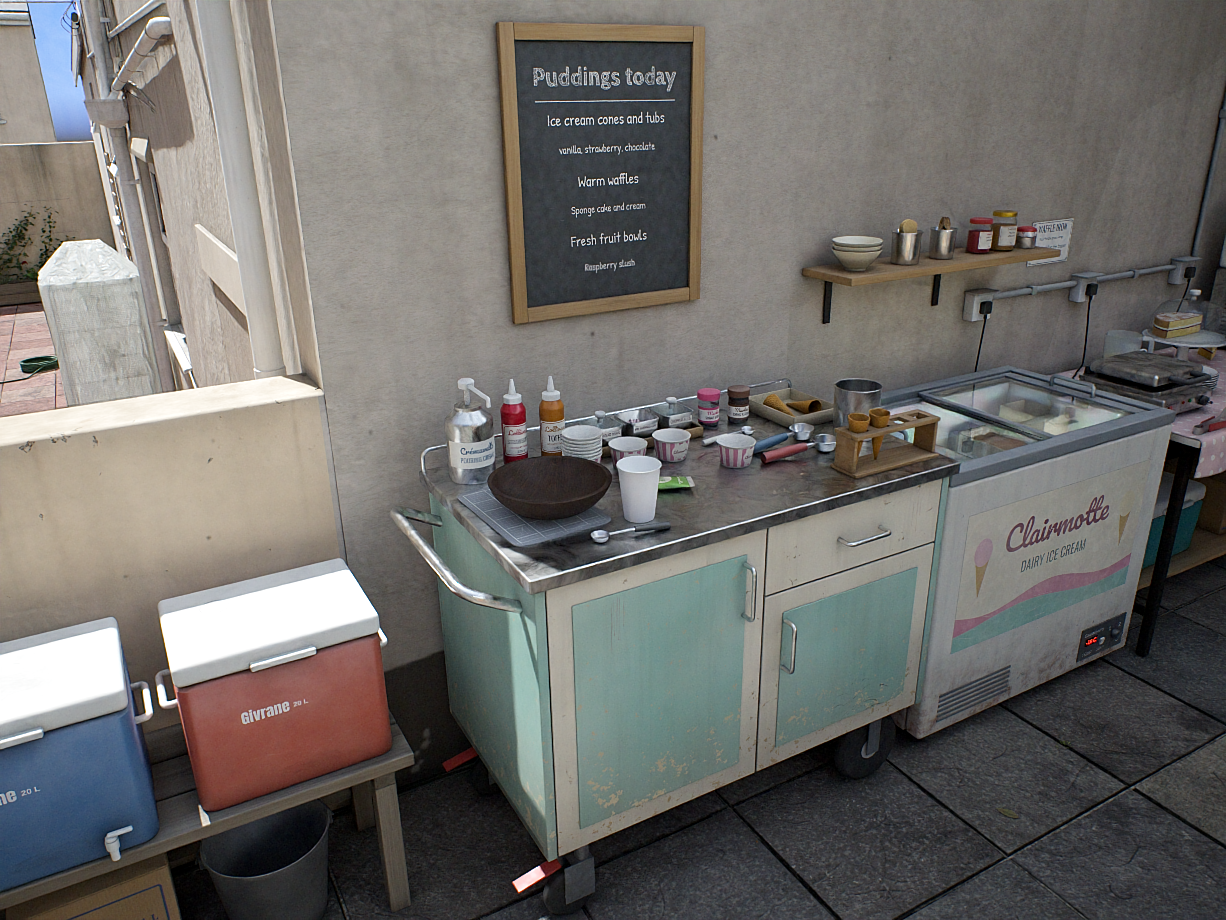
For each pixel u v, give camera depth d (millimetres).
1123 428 2511
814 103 2433
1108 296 3317
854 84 2478
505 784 2060
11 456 1778
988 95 2728
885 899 2088
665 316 2413
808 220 2545
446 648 2279
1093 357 3388
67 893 1801
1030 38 2739
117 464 1876
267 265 2160
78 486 1853
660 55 2165
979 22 2624
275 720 1788
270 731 1790
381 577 2245
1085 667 2910
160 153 4368
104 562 1921
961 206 2816
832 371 2767
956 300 2935
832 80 2439
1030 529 2443
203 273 3733
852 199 2598
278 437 2018
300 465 2061
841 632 2125
